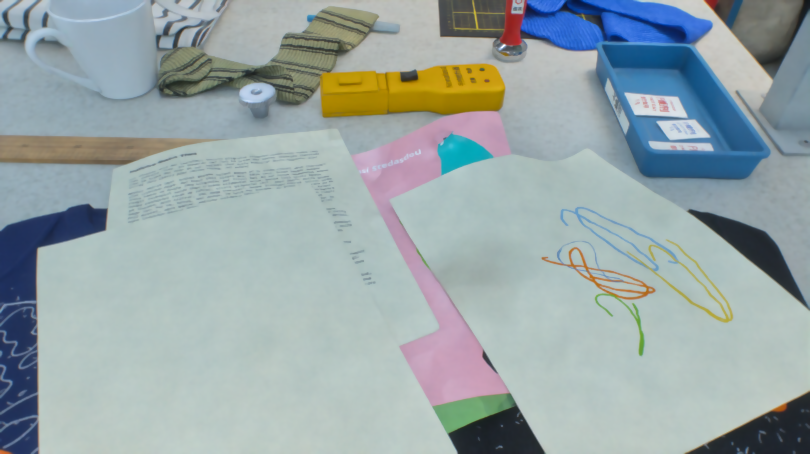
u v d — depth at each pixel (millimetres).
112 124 598
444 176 512
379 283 436
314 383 367
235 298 408
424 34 761
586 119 624
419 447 341
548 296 415
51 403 349
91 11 627
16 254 445
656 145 585
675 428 347
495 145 532
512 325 396
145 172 522
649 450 337
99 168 546
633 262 442
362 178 540
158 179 510
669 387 366
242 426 340
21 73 668
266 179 522
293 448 336
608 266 438
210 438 333
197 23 736
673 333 396
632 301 415
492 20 791
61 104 623
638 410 354
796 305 399
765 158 580
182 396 353
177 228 463
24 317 399
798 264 475
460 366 376
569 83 678
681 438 342
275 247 447
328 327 399
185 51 671
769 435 349
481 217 477
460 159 519
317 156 561
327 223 475
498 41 716
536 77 687
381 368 381
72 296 410
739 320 405
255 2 822
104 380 362
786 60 594
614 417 350
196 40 707
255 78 644
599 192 523
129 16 570
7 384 362
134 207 485
